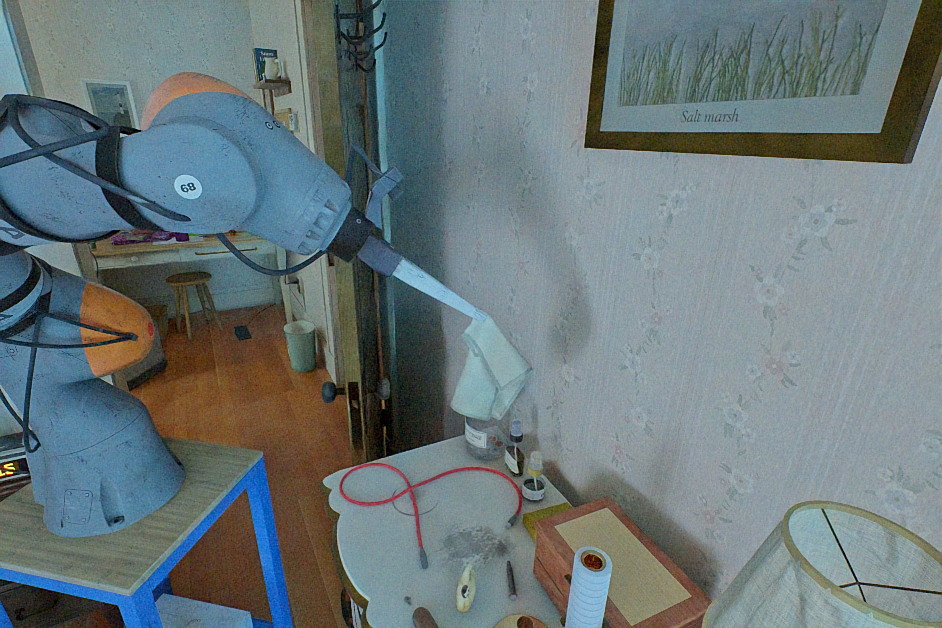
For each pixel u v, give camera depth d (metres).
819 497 0.558
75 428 0.841
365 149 1.558
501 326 1.120
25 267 0.649
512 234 1.017
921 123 0.421
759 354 0.591
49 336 0.715
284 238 0.482
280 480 2.086
